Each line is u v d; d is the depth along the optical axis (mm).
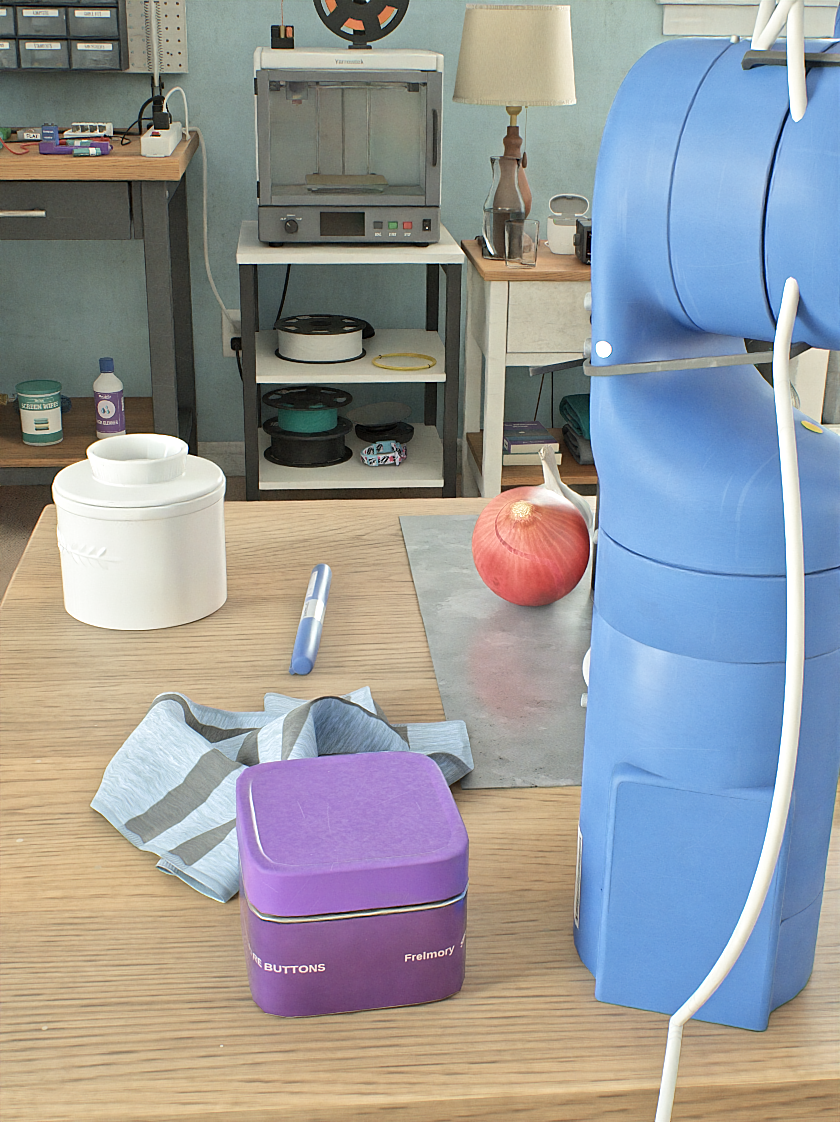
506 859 611
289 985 507
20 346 3375
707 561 456
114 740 704
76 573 826
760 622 460
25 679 766
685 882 498
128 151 2702
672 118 426
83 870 599
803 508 448
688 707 475
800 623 400
